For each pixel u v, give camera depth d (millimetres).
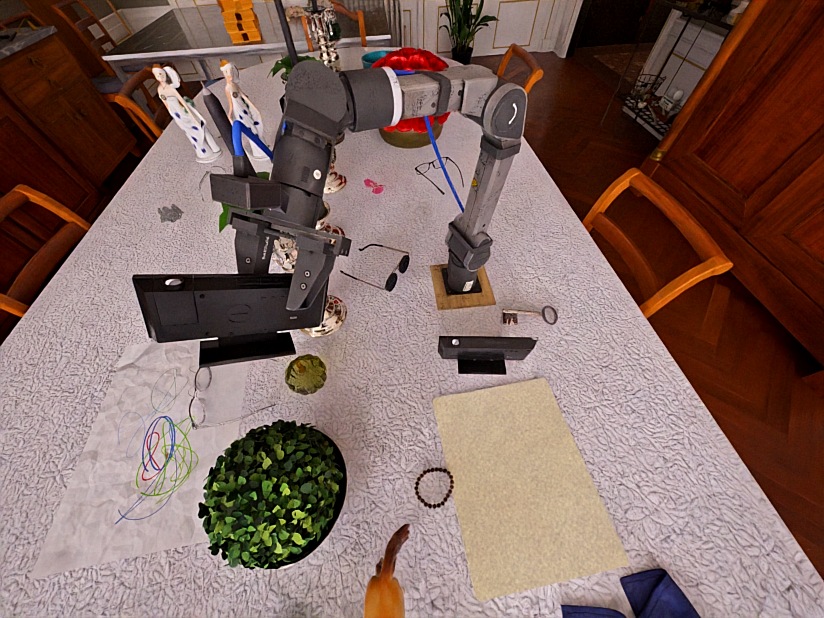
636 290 1648
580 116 2834
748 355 1410
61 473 550
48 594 455
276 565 405
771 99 1359
